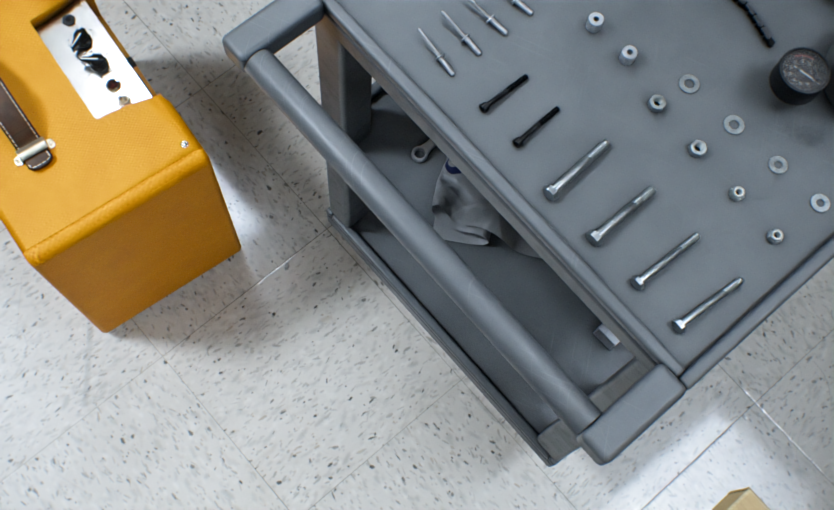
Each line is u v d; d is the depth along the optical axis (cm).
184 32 167.8
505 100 86.0
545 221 81.9
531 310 110.3
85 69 126.4
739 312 81.6
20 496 145.2
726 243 83.3
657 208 83.9
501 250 112.1
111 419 149.0
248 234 158.3
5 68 123.7
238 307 154.8
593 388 108.2
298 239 158.4
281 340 153.7
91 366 151.1
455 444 150.5
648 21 88.9
